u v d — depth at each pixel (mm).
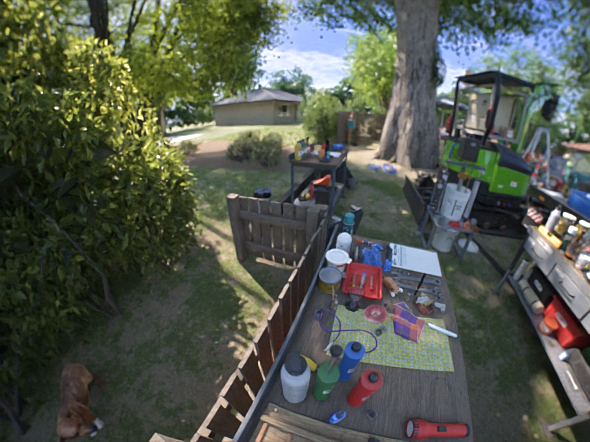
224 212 3134
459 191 1941
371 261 1020
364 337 665
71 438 402
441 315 702
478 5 4217
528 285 1114
